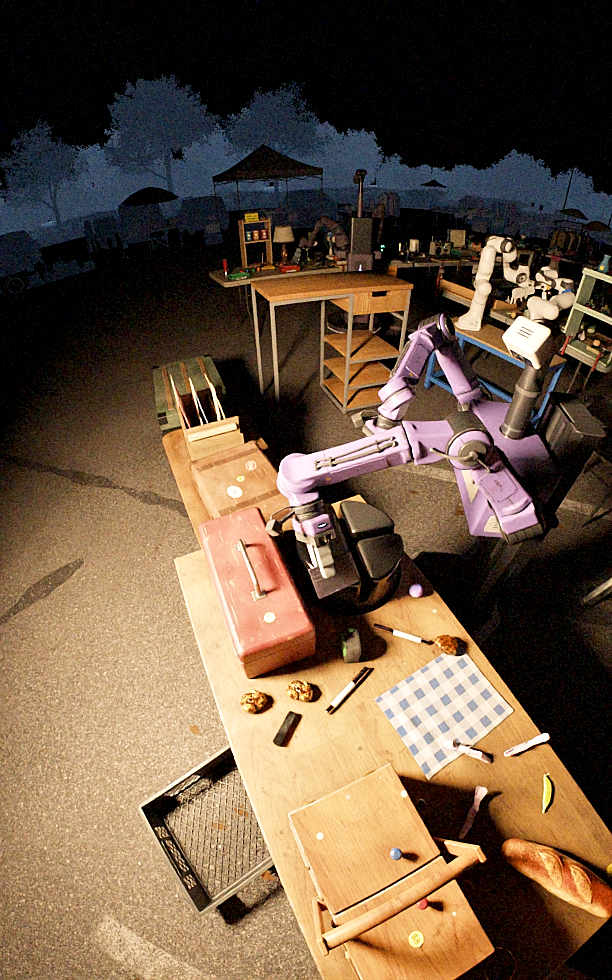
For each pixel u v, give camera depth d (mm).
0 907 801
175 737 1307
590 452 763
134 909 860
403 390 814
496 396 3037
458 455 623
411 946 332
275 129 22545
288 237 3703
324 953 281
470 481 974
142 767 1219
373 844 440
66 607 1739
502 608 1626
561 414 806
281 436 2690
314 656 815
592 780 1035
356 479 2327
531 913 406
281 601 760
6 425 3129
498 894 441
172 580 1850
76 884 899
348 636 778
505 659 1447
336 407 2946
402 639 829
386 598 907
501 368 3452
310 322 4450
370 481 2308
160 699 1418
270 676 785
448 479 2290
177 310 5219
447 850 432
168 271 7752
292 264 3731
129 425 2926
